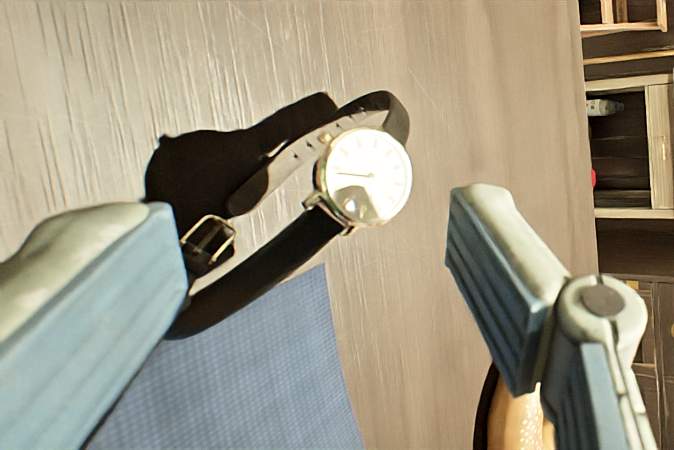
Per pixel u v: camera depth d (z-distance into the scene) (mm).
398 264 175
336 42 151
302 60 138
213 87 113
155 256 64
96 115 91
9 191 79
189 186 107
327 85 146
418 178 189
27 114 82
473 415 223
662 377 1638
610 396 50
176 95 105
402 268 177
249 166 121
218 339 111
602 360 55
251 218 121
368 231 161
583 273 414
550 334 66
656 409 1656
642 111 2133
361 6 162
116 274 55
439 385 197
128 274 57
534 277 67
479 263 79
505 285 68
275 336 125
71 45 88
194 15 109
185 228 106
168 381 100
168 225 66
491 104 255
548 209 335
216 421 110
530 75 312
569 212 382
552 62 357
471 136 232
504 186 266
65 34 87
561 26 383
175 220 104
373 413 160
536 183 314
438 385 197
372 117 165
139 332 60
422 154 193
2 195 79
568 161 386
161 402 99
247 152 120
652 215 1687
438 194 203
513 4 290
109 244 57
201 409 107
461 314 217
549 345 67
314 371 136
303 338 133
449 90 215
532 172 308
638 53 2104
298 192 135
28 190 82
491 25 259
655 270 1649
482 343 234
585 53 2190
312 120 140
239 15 120
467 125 229
